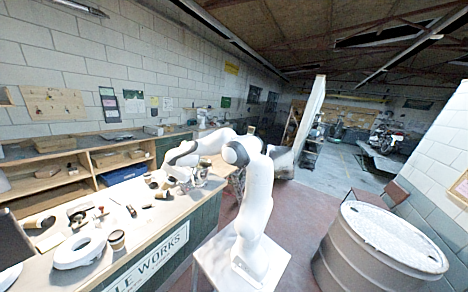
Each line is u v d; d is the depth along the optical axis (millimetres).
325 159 4794
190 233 1198
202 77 3387
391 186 2091
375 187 3405
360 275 1071
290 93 9064
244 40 3773
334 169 4095
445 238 1314
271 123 9497
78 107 1830
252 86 5853
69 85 1722
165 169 898
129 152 2280
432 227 1462
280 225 1978
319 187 3060
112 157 2005
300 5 2512
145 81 2396
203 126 3221
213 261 686
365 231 1115
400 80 6515
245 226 511
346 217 1200
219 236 810
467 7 1130
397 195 1920
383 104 6994
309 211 2320
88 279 584
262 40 3782
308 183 3155
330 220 2196
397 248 1008
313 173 3663
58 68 1615
